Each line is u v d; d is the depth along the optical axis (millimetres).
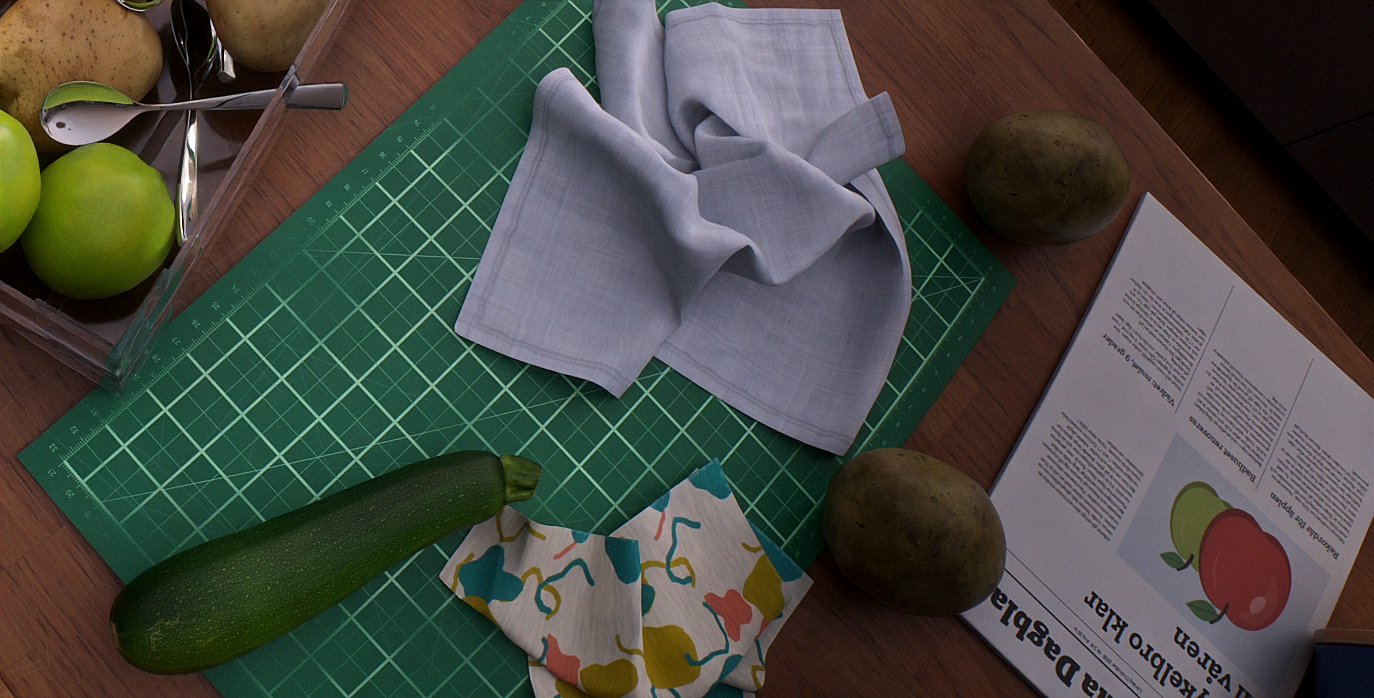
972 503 439
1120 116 563
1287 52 1399
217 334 554
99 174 509
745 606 485
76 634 512
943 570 432
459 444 529
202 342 553
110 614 480
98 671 505
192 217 526
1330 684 420
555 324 541
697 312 540
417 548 486
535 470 497
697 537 501
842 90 576
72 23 530
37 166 496
